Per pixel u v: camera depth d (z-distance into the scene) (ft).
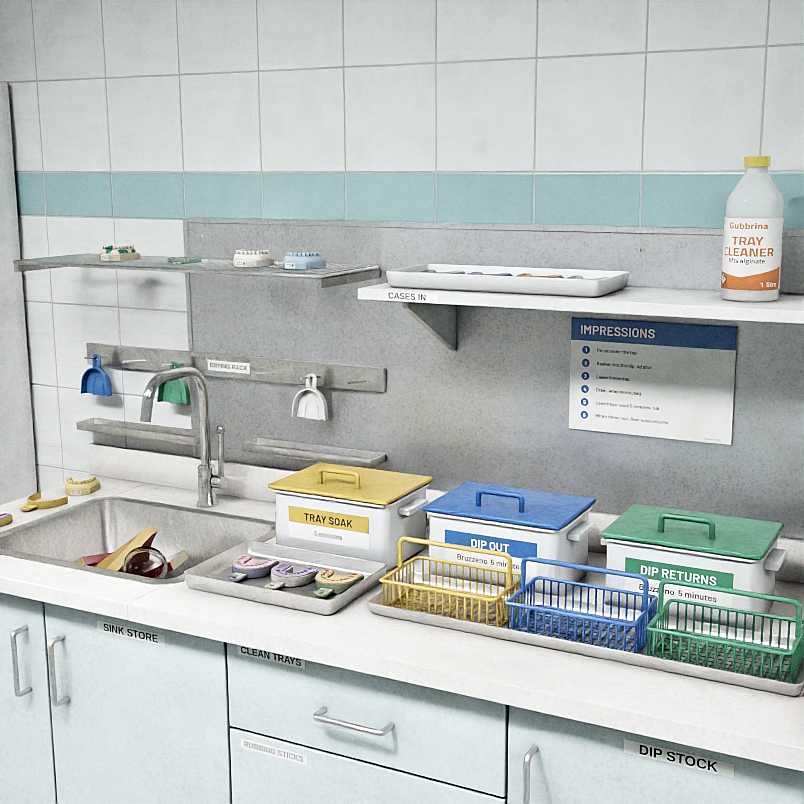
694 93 6.533
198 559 8.139
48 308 9.063
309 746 6.236
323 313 7.916
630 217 6.824
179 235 8.357
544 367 7.242
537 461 7.379
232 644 6.320
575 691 5.348
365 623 6.145
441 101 7.242
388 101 7.408
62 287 8.958
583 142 6.873
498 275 6.824
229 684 6.381
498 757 5.669
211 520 8.039
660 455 7.000
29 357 9.250
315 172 7.753
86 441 9.131
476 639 5.933
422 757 5.876
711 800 5.198
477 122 7.157
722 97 6.468
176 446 8.720
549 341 7.196
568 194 6.972
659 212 6.741
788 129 6.340
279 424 8.250
